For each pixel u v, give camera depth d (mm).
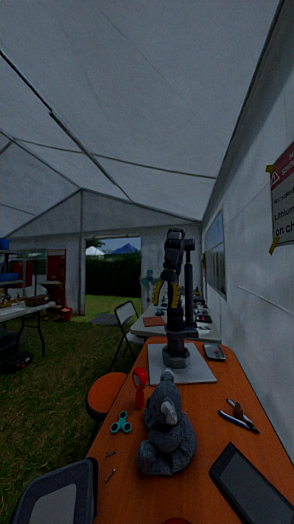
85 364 1815
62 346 2241
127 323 3037
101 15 645
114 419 517
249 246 717
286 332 457
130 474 382
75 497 306
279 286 488
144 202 3102
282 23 449
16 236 4334
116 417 524
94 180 2837
